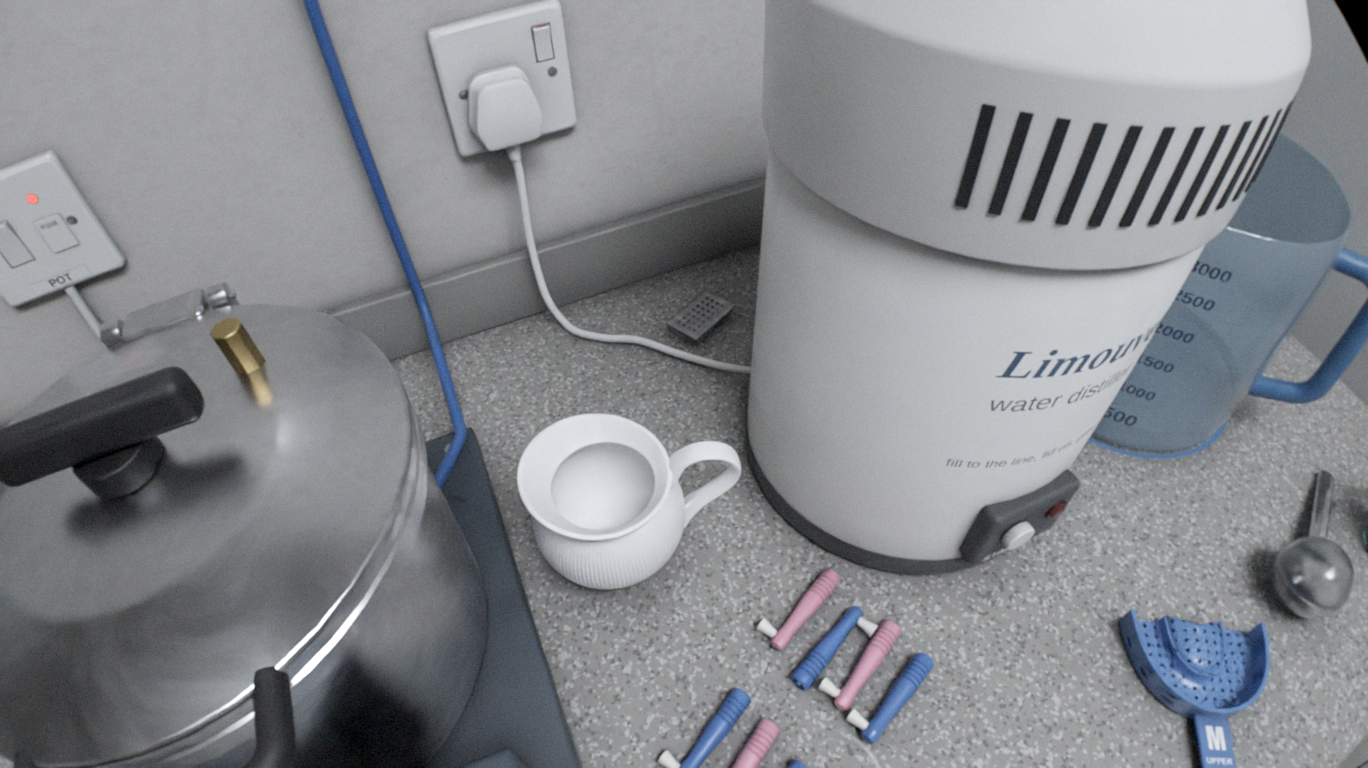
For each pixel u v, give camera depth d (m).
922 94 0.211
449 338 0.576
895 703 0.362
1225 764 0.320
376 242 0.506
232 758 0.242
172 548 0.239
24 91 0.349
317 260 0.499
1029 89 0.192
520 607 0.405
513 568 0.422
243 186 0.441
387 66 0.423
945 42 0.196
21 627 0.225
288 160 0.441
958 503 0.353
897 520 0.375
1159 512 0.425
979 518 0.360
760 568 0.429
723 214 0.588
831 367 0.326
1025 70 0.189
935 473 0.338
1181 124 0.188
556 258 0.558
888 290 0.275
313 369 0.297
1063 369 0.277
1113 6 0.173
